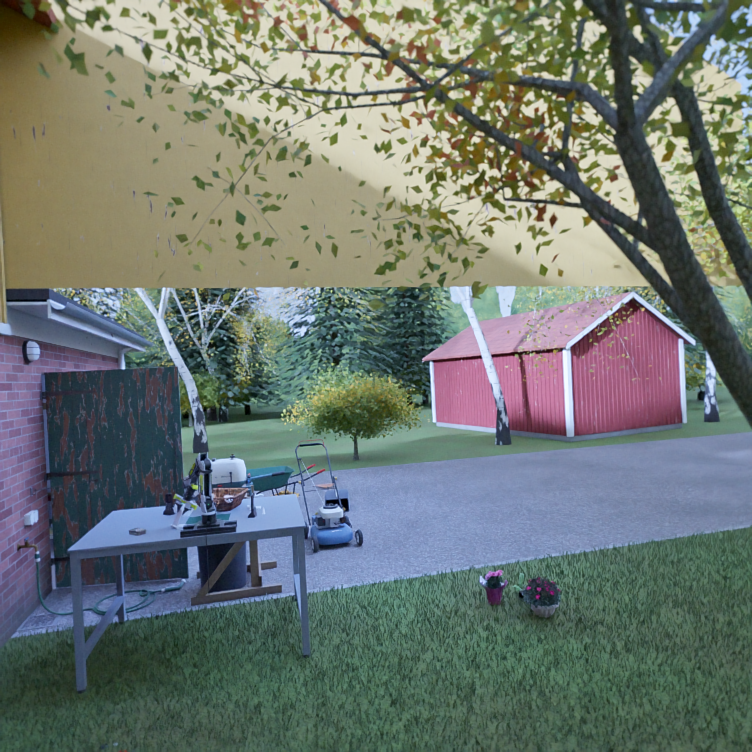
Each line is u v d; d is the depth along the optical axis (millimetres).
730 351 1629
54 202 4316
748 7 2008
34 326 4885
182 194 4565
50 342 5287
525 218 5399
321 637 3760
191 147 4586
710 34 1553
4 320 4166
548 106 2188
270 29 2345
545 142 2358
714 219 1947
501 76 1506
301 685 3165
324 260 4874
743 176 1709
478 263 5264
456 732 2710
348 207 4934
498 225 5322
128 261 4454
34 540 4635
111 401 5063
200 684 3242
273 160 4762
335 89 4909
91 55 4391
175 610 4360
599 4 1526
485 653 3465
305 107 4838
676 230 1516
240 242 2459
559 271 2350
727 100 2092
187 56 4582
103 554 3298
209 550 4679
